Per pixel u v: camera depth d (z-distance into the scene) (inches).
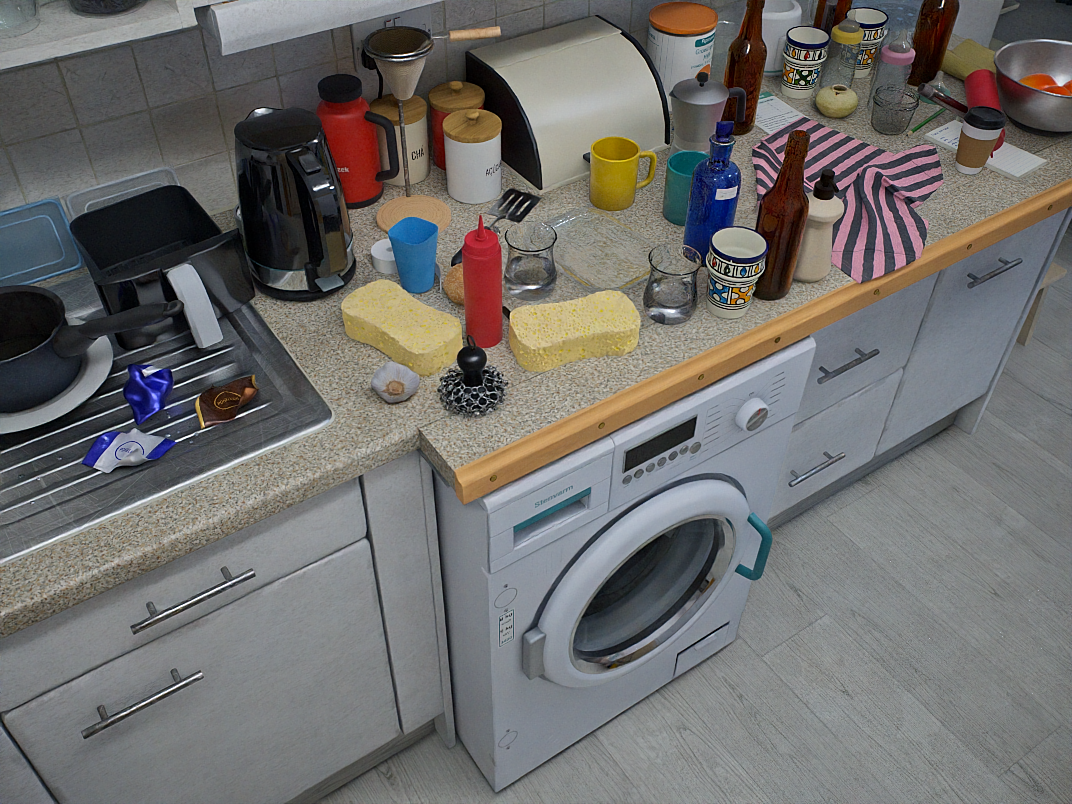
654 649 70.08
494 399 51.31
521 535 55.14
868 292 60.63
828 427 80.96
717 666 81.53
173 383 52.86
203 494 47.85
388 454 51.01
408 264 57.53
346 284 59.60
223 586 49.22
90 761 53.11
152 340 55.73
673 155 63.81
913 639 83.52
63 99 56.26
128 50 56.67
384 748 74.46
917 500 94.61
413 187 68.00
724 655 82.28
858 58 78.69
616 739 76.87
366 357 55.16
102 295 52.83
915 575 88.28
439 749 76.22
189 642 52.02
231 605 52.39
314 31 49.99
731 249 57.37
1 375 49.62
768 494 69.08
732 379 57.50
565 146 67.07
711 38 72.86
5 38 43.98
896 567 88.90
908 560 89.47
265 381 53.93
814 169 69.70
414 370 53.67
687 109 64.83
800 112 75.92
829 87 75.13
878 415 85.20
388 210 65.34
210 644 53.07
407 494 55.09
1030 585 87.59
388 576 58.59
